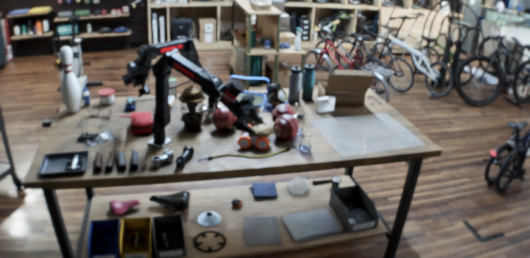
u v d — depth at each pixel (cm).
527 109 495.3
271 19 451.3
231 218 237.0
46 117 397.2
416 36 691.9
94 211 232.1
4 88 468.9
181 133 196.8
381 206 291.6
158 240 214.2
